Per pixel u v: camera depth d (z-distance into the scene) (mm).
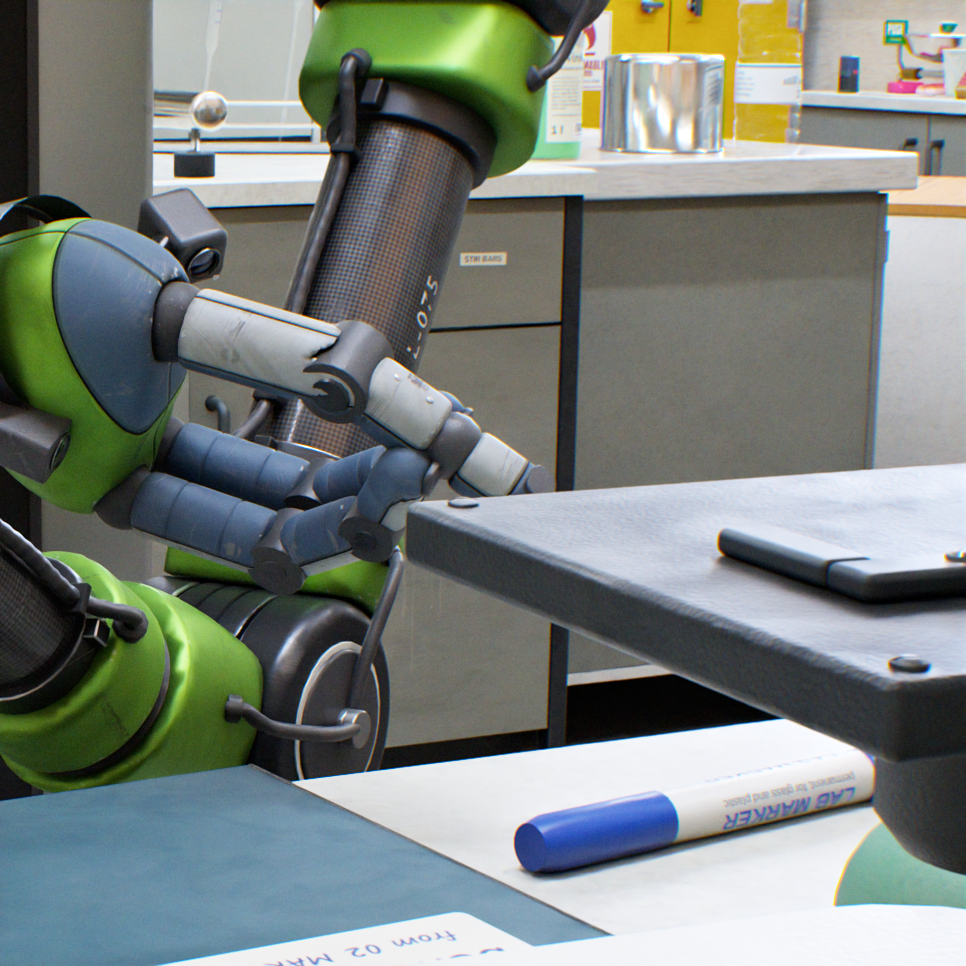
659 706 4453
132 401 751
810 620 343
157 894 666
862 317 4134
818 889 710
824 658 324
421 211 1154
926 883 578
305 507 777
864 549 386
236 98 4247
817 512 414
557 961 498
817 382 4125
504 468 723
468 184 1175
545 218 3659
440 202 1159
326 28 1192
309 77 1186
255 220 3495
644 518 410
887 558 360
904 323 4702
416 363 1157
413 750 3828
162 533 776
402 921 645
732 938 510
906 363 4714
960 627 338
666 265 3980
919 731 313
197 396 3513
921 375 4706
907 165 4074
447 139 1163
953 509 416
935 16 7207
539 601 387
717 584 364
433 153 1159
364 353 723
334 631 1091
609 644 371
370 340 727
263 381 732
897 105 6387
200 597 1112
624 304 3965
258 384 734
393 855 695
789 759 831
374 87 1158
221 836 712
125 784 759
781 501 423
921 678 313
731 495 429
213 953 625
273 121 4278
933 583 353
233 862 690
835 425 4154
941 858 386
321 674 1082
